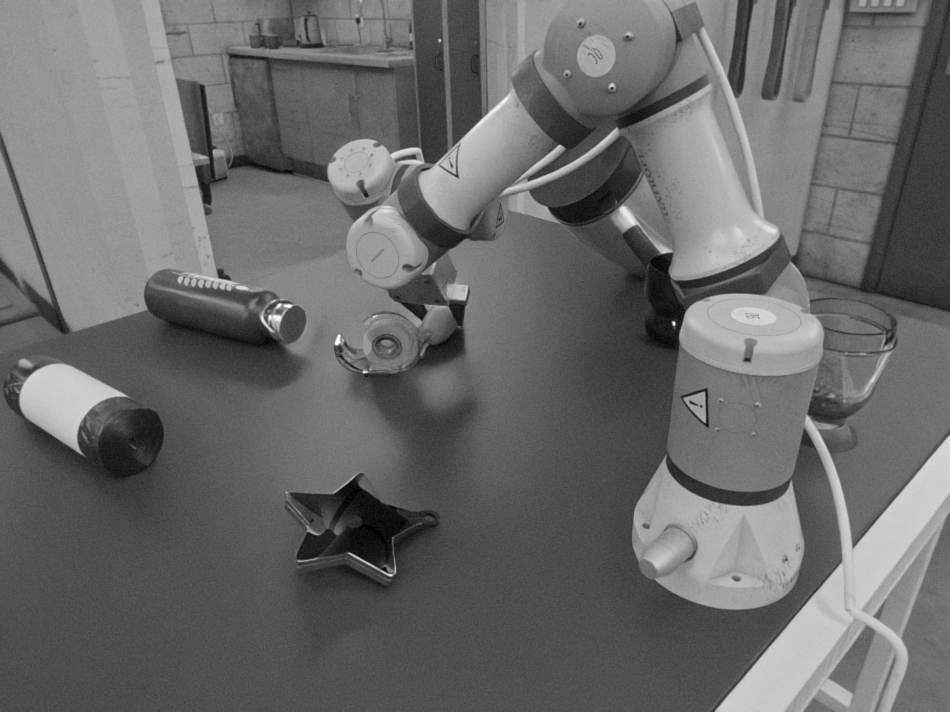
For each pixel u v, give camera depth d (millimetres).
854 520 592
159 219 1274
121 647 501
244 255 3912
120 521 621
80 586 554
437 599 530
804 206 3268
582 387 799
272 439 726
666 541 500
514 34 1724
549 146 487
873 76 2900
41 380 716
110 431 646
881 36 2832
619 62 423
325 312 1006
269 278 1131
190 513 627
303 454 701
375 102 4418
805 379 451
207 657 491
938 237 2930
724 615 509
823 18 2588
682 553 499
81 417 661
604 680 465
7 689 473
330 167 654
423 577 551
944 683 1446
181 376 852
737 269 538
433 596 533
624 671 470
